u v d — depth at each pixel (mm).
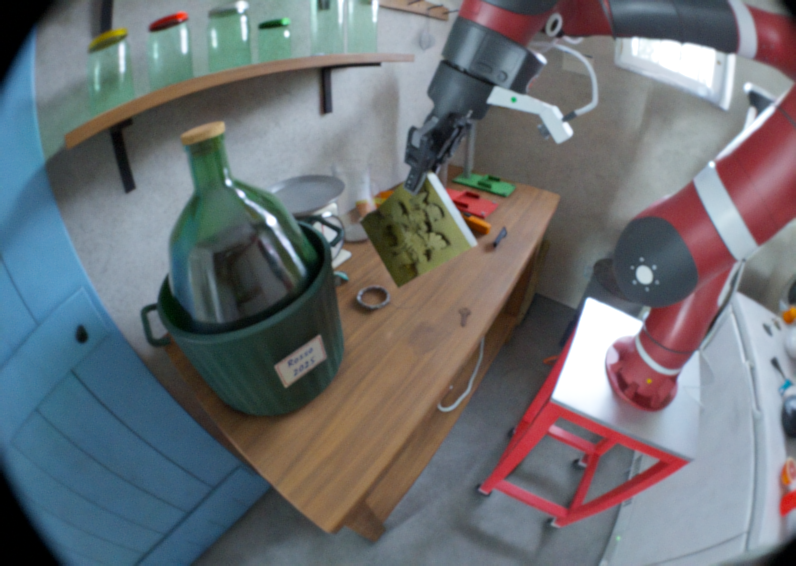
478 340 608
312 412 458
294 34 553
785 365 432
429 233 422
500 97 292
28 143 136
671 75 935
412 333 599
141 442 464
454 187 1150
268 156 668
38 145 158
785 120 95
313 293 376
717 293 348
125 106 218
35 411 196
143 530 434
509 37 236
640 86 1009
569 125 1335
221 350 317
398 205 436
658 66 953
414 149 329
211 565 645
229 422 422
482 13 223
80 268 301
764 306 937
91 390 341
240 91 524
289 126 681
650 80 960
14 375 153
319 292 390
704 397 711
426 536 897
